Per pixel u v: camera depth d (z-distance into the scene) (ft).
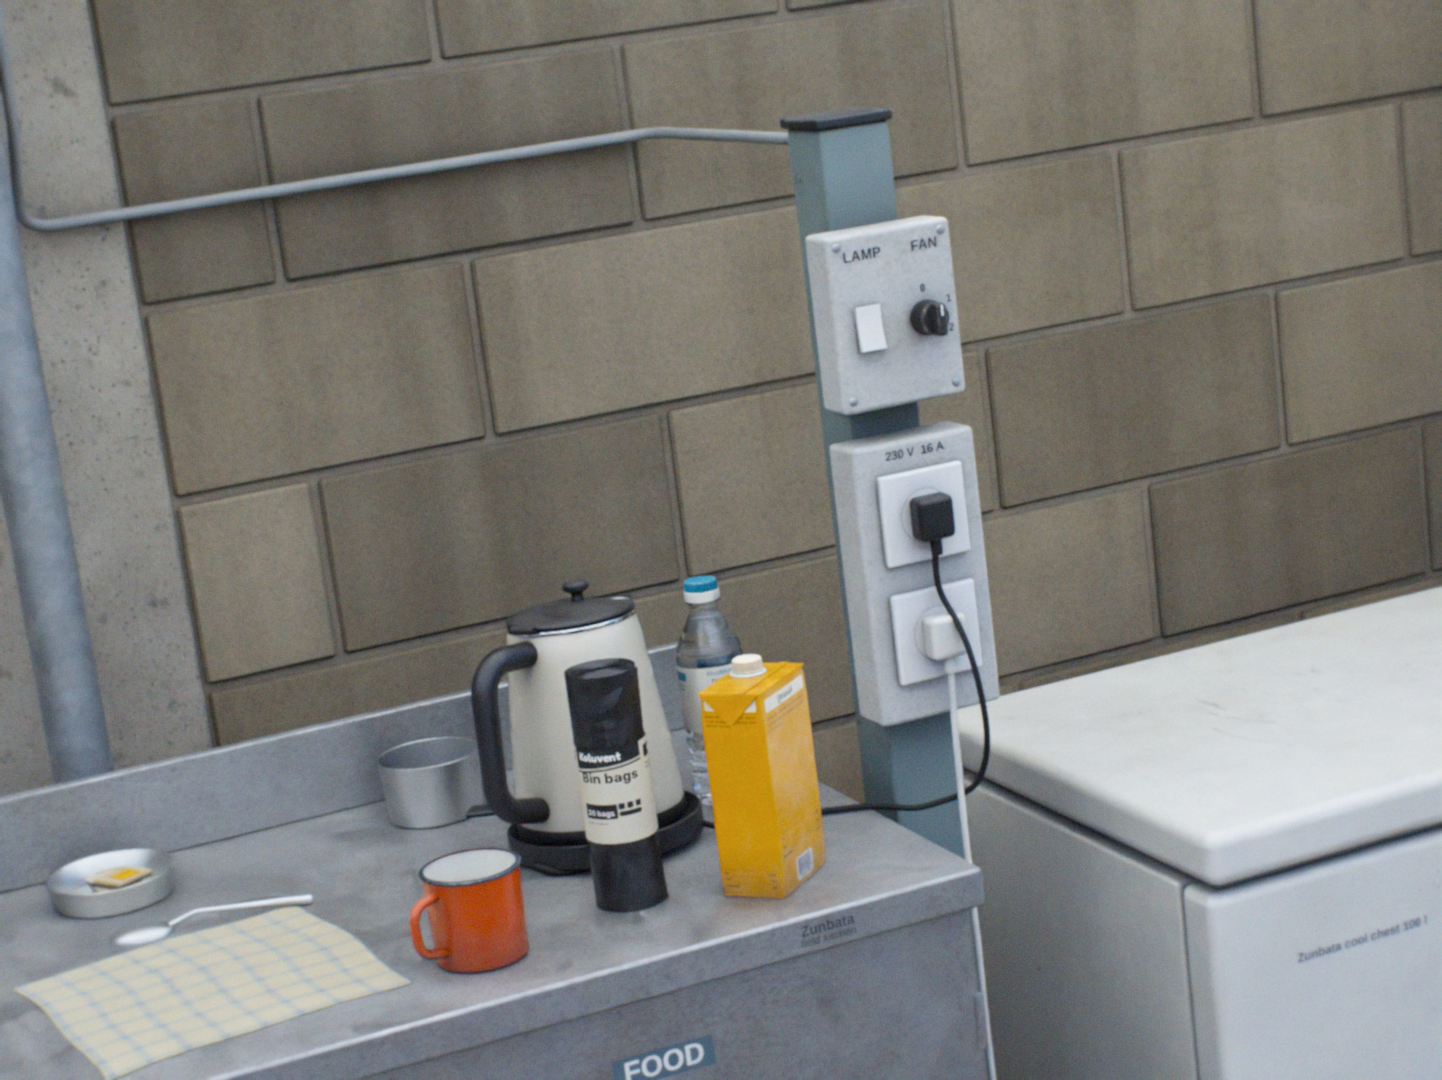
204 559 9.371
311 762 8.946
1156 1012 8.647
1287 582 11.159
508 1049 7.333
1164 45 10.558
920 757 8.514
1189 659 9.992
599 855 7.743
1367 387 11.167
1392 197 11.078
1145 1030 8.737
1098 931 8.895
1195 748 8.983
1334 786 8.455
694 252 9.911
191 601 9.399
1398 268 11.152
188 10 9.075
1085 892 8.924
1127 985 8.787
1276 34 10.743
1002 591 10.643
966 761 9.539
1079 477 10.697
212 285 9.242
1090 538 10.764
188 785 8.795
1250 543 11.058
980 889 7.764
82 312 9.081
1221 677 9.724
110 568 9.248
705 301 9.958
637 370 9.894
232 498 9.385
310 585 9.533
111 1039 7.284
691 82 9.814
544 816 8.119
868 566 8.155
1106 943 8.861
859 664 8.324
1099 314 10.626
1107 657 10.898
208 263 9.226
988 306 10.428
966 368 10.426
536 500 9.821
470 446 9.711
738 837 7.712
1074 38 10.398
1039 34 10.337
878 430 8.283
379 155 9.397
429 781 8.670
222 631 9.435
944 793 8.568
